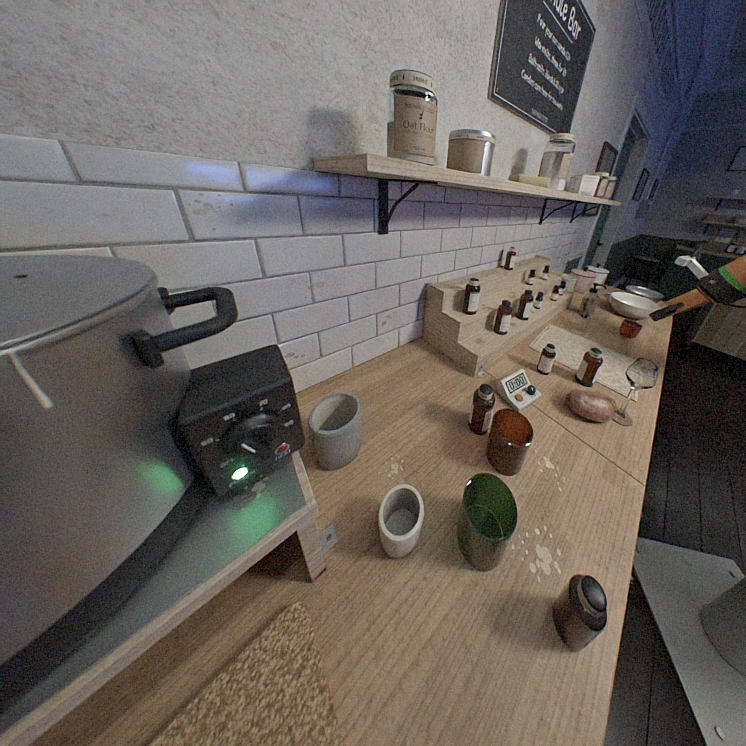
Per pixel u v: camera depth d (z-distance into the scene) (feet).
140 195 0.998
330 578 0.990
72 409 0.445
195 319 1.254
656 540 3.393
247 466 0.772
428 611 0.935
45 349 0.408
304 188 1.398
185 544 0.693
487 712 0.763
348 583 0.982
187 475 0.685
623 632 2.630
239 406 0.694
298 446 0.888
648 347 2.901
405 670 0.816
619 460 1.566
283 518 0.765
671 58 6.015
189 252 1.155
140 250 1.046
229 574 0.660
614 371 2.396
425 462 1.445
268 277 1.428
